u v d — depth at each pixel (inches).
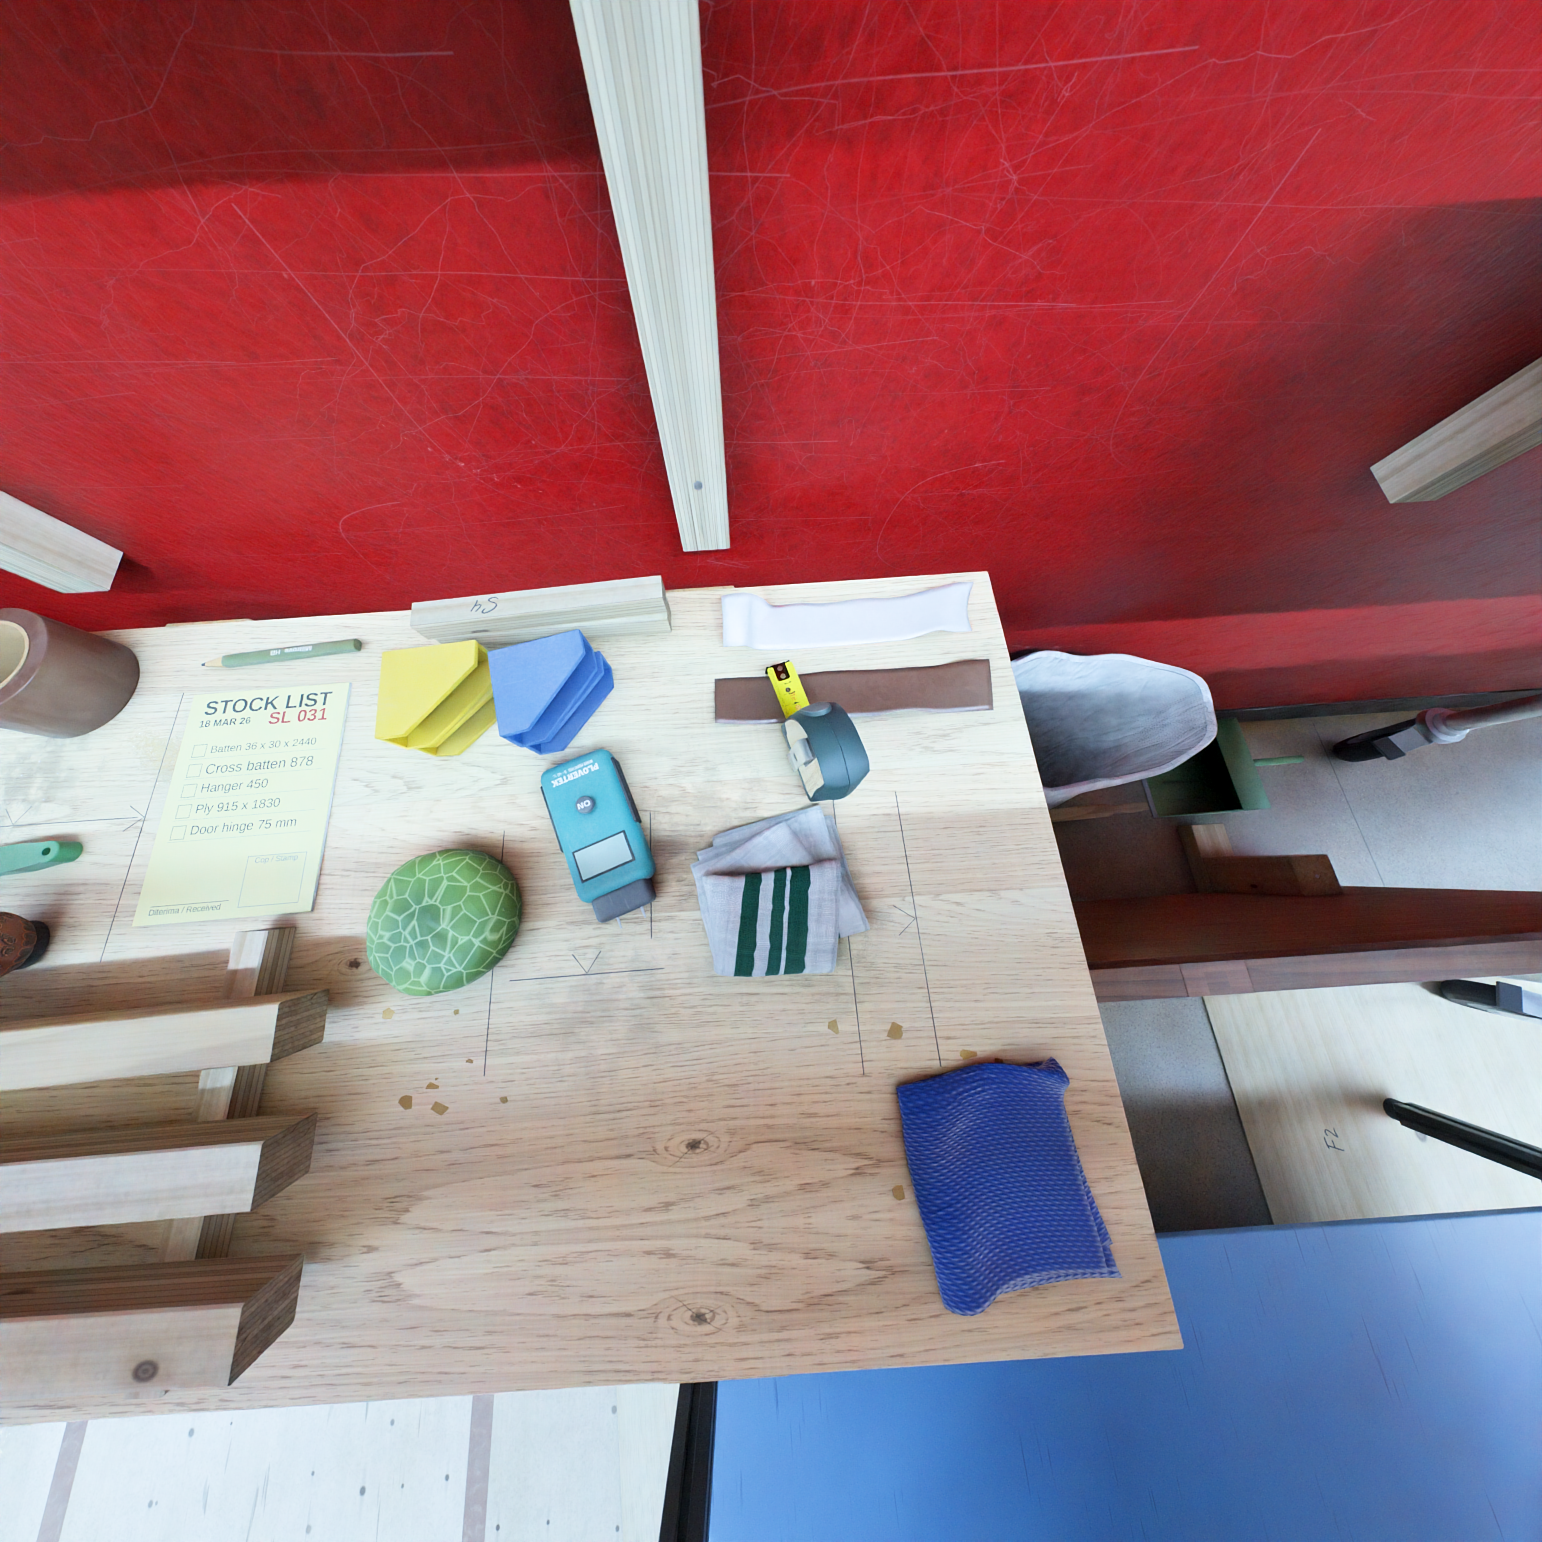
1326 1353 24.48
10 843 12.53
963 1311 8.98
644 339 8.22
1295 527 16.63
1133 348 10.24
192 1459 31.05
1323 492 15.00
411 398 10.28
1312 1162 34.24
